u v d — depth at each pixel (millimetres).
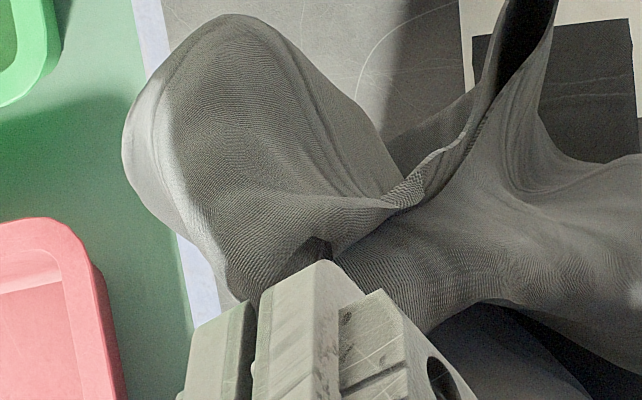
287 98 164
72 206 492
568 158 282
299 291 97
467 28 301
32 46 442
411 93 306
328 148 171
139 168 187
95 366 433
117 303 485
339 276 103
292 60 174
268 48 169
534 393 170
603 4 291
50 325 491
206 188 124
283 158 146
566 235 172
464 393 96
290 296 97
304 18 315
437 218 149
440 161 153
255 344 100
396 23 307
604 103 288
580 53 290
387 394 86
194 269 327
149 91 178
